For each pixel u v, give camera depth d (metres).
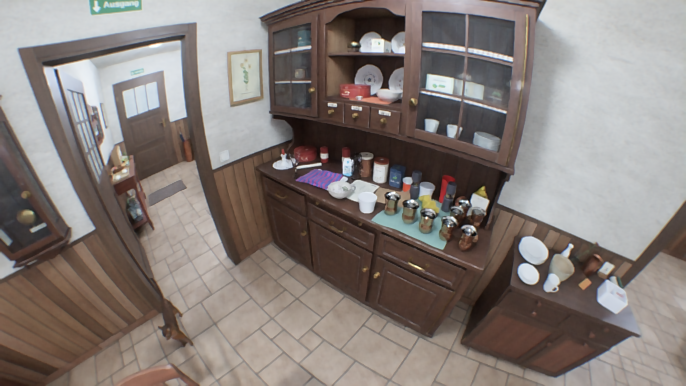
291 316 1.537
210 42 1.118
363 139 1.609
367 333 1.427
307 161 1.819
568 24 0.502
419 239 1.047
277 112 1.573
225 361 1.099
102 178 1.080
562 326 0.653
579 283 0.700
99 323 0.794
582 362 0.569
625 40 0.348
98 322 0.788
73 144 0.623
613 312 0.480
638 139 0.447
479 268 0.856
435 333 1.375
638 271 0.527
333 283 1.743
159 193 3.009
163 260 1.826
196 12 0.921
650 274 1.106
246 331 1.361
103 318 0.827
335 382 1.078
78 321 0.655
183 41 0.991
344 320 1.531
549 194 0.917
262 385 0.998
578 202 0.788
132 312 1.054
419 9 0.711
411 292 1.209
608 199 0.640
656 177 0.412
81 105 0.840
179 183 3.326
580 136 0.686
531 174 0.967
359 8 0.893
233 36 1.231
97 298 0.799
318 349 1.302
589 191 0.722
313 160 1.846
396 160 1.509
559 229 0.909
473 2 0.572
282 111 1.519
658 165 0.395
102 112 1.993
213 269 1.859
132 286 1.063
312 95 1.290
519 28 0.501
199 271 1.805
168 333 0.913
